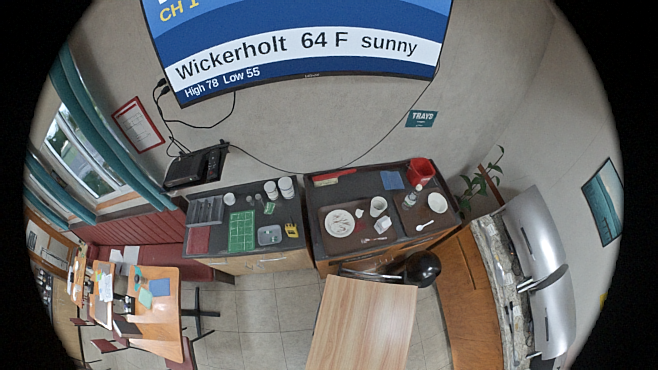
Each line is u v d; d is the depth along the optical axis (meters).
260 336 1.338
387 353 0.599
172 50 0.323
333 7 0.352
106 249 1.218
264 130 0.815
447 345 1.158
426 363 1.088
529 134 0.745
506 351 0.440
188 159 0.680
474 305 0.916
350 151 1.047
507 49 0.416
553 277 0.401
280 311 1.496
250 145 0.872
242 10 0.307
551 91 0.390
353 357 0.602
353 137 0.957
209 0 0.239
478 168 1.449
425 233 0.922
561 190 0.500
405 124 0.914
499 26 0.320
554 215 0.574
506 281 0.722
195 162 0.665
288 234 0.961
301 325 1.423
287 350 1.273
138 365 0.724
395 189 1.114
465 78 0.646
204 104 0.611
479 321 0.818
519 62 0.453
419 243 1.130
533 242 0.576
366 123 0.885
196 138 0.741
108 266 0.865
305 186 1.135
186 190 1.037
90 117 0.254
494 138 1.094
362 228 0.971
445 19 0.350
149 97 0.467
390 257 1.311
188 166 0.659
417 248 1.284
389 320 0.694
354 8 0.357
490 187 1.313
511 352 0.411
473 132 1.017
